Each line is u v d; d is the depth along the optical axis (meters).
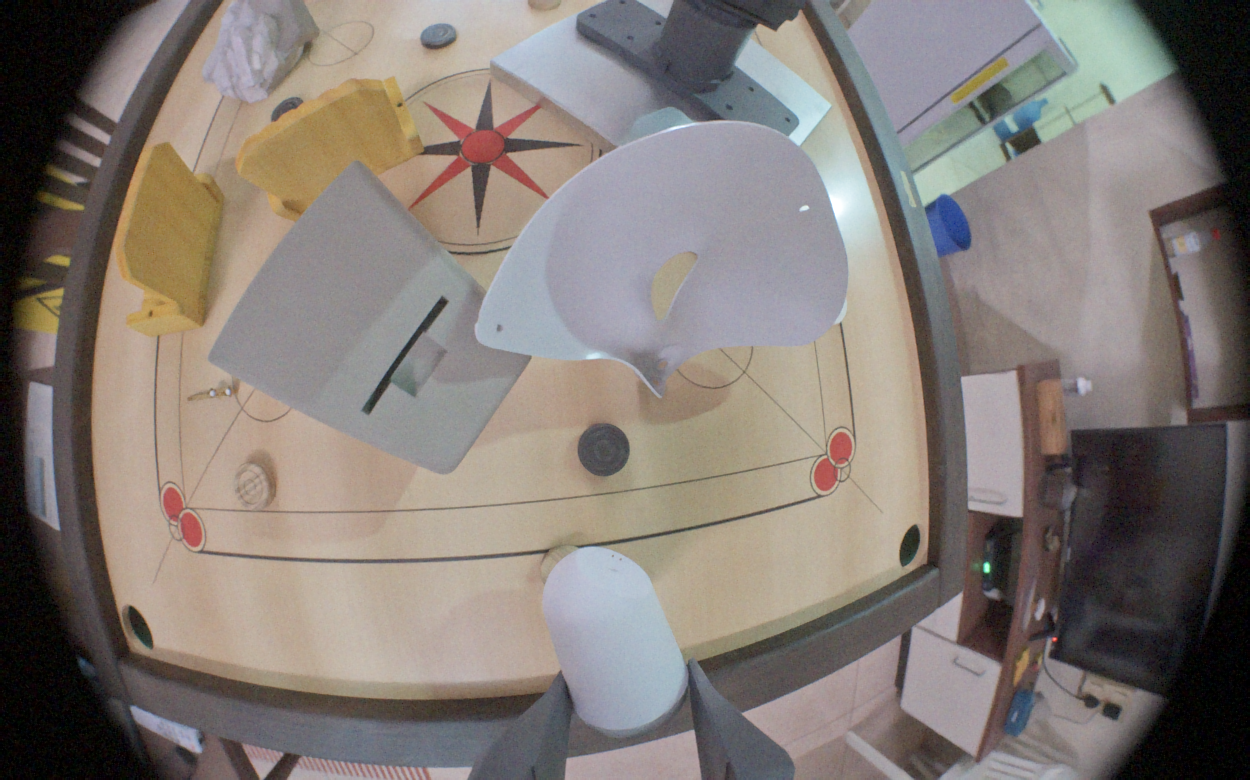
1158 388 0.451
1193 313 0.338
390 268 0.110
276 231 0.181
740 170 0.135
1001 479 0.724
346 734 0.138
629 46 0.229
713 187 0.145
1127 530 0.435
